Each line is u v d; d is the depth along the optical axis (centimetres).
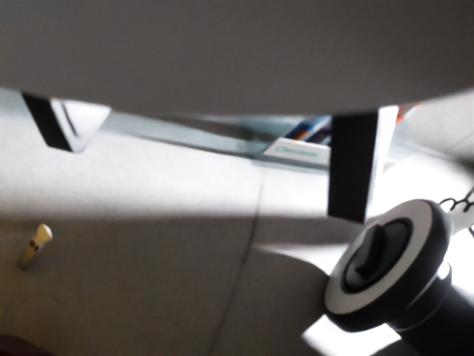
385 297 38.9
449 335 42.1
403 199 63.0
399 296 38.5
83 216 38.6
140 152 44.4
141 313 37.4
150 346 36.5
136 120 45.9
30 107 6.2
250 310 42.8
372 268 42.2
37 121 6.4
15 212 35.7
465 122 67.5
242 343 40.8
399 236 42.9
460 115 65.8
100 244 38.3
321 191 55.0
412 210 44.5
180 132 48.1
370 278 42.0
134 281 38.4
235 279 43.5
